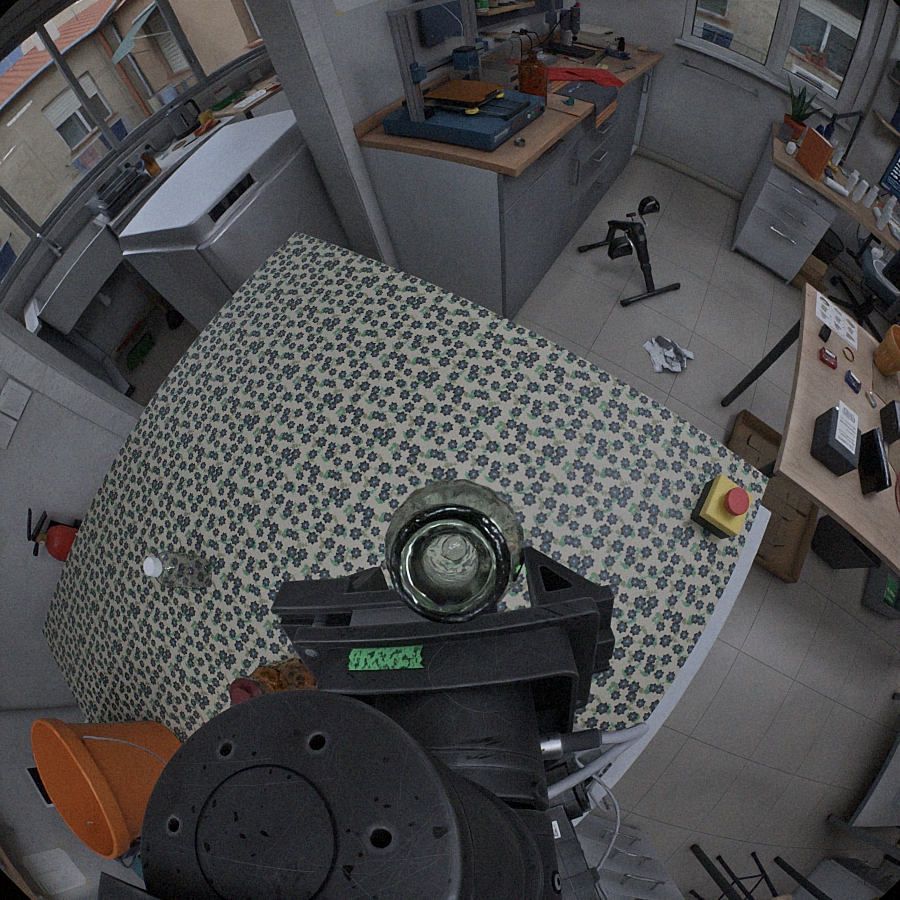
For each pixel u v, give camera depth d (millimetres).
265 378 705
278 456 647
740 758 981
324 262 791
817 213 1166
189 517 629
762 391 1498
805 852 586
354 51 774
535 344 660
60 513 746
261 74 1691
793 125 1061
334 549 584
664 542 530
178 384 737
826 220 1148
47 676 735
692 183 2018
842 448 599
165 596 583
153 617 571
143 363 2009
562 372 637
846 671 986
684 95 1517
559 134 956
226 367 730
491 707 100
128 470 684
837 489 640
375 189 1255
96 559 624
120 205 1253
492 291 1465
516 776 80
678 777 1014
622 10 1170
